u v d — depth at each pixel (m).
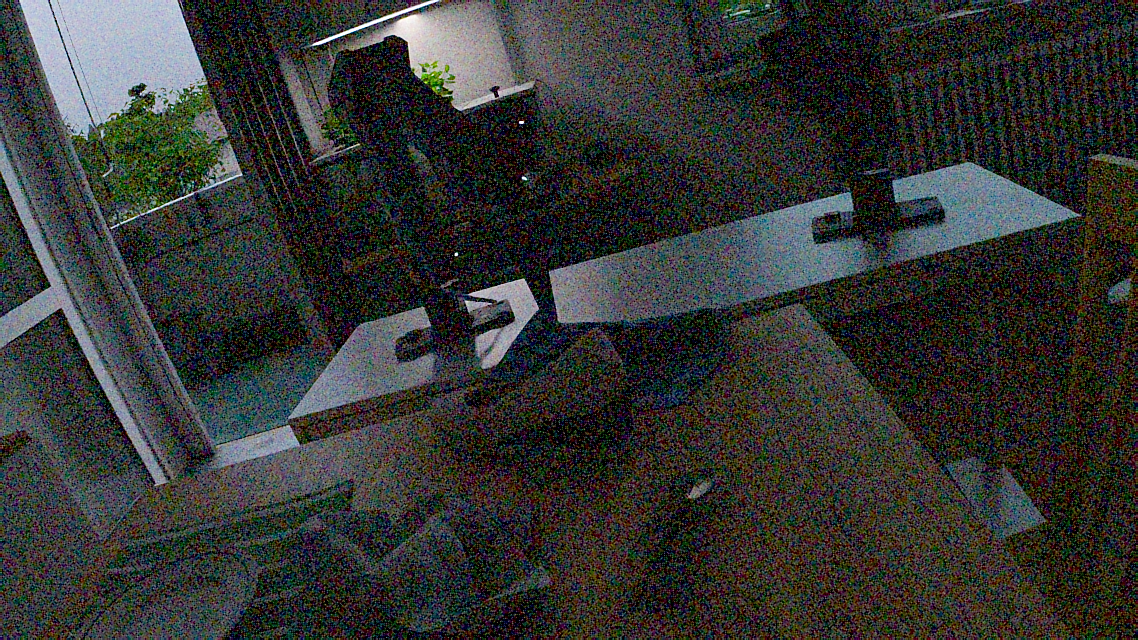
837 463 0.557
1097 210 0.637
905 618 0.406
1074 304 0.916
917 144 2.129
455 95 2.138
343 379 1.099
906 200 1.096
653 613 0.474
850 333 2.306
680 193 2.279
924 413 1.816
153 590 0.633
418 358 1.086
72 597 0.687
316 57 2.073
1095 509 0.709
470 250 1.956
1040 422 1.633
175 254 3.989
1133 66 2.155
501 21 2.033
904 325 2.248
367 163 2.050
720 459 0.608
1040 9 2.085
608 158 2.064
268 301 4.123
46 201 2.368
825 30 0.548
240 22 1.851
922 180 1.160
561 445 0.672
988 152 2.142
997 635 0.373
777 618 0.438
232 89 1.945
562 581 0.528
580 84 2.143
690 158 2.239
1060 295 0.910
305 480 0.788
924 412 1.820
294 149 2.035
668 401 0.713
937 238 0.934
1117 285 0.966
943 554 0.440
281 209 2.096
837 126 0.574
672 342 0.830
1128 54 2.026
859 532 0.483
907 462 0.531
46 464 1.251
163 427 2.773
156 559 0.712
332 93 0.985
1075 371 0.709
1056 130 2.173
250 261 4.029
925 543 0.454
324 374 1.145
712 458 0.613
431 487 0.701
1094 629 0.647
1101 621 0.652
